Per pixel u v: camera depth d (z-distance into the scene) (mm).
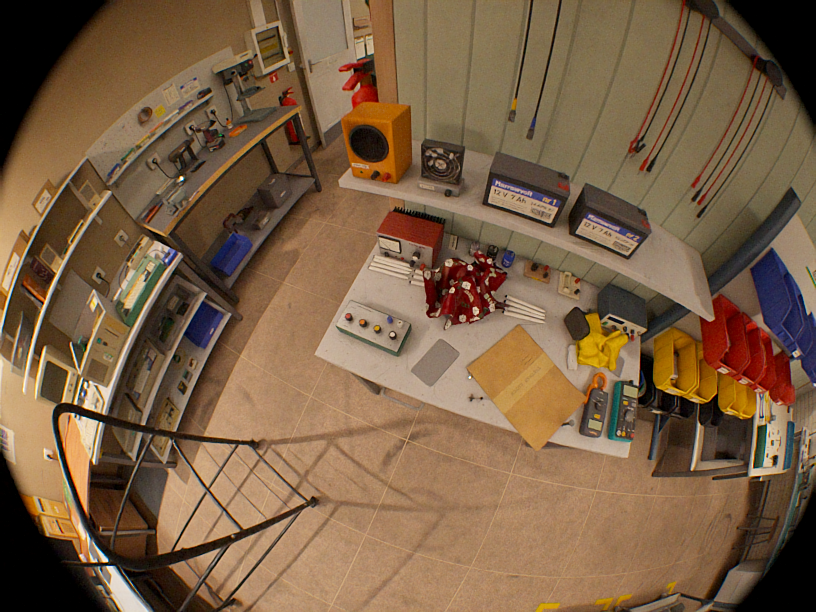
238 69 1035
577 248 463
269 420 1362
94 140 475
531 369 692
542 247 795
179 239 1077
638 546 865
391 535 1088
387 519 1132
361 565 993
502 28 306
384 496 1192
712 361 414
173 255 980
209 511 1046
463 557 1016
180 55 689
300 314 1672
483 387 673
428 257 786
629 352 703
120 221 926
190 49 722
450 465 1267
